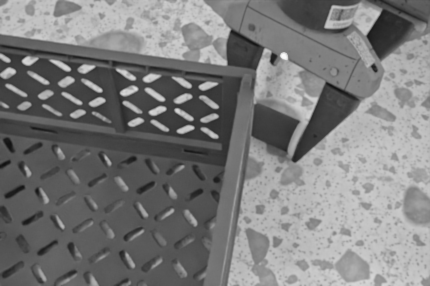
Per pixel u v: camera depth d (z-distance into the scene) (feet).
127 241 1.443
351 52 1.281
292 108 1.659
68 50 1.224
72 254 1.425
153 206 1.463
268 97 1.680
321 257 1.423
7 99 1.453
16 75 1.356
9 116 1.499
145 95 1.335
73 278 1.365
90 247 1.405
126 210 1.457
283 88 1.697
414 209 1.493
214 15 1.850
